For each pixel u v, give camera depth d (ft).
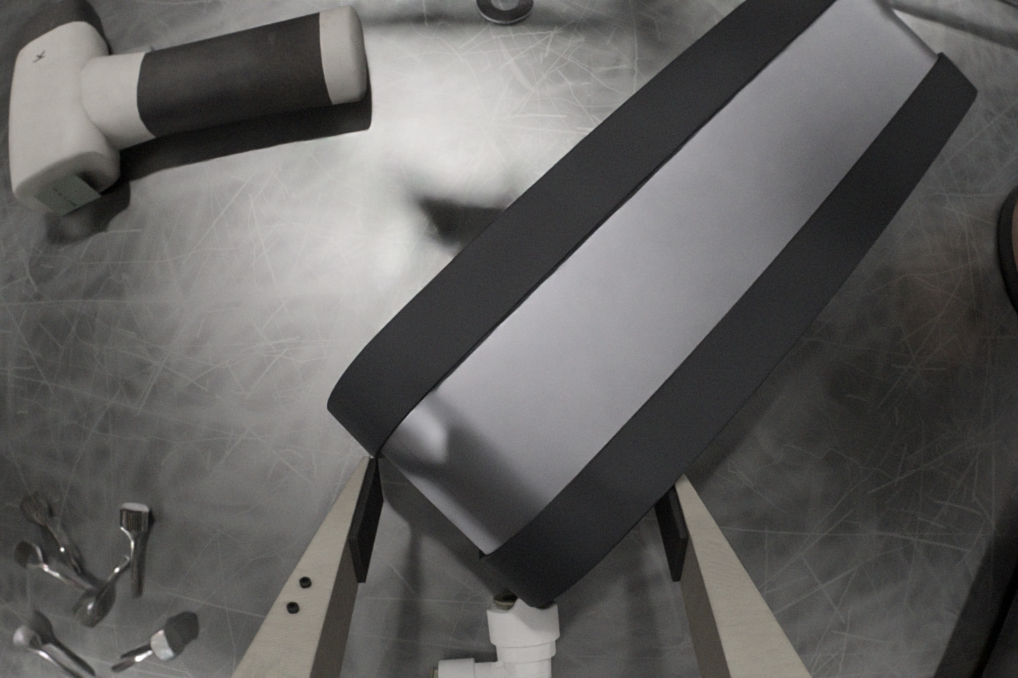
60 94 0.714
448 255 0.863
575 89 0.907
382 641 0.793
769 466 0.858
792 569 0.842
